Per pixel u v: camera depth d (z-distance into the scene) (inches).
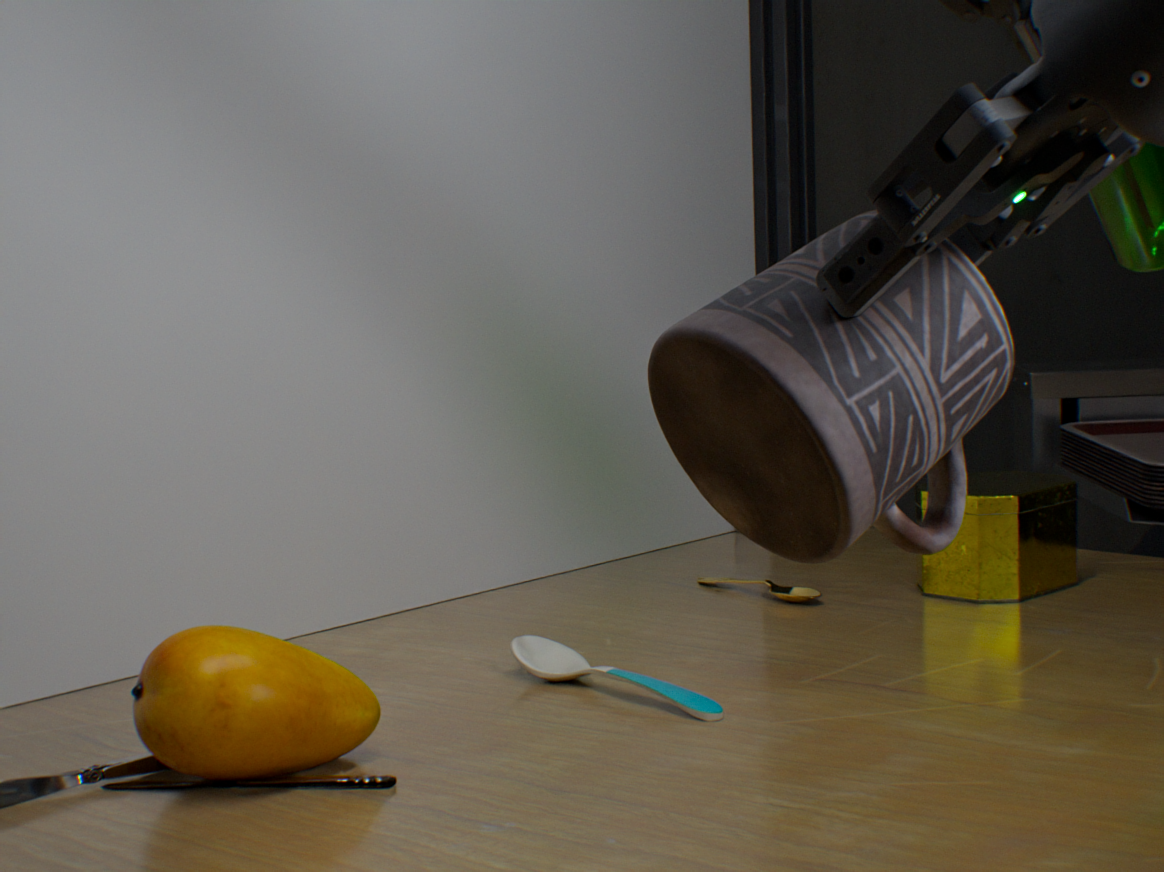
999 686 60.86
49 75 62.08
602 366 78.77
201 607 66.87
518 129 75.15
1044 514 71.63
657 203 80.33
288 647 54.31
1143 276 113.84
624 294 79.37
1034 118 33.51
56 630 63.29
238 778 53.88
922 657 64.34
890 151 96.78
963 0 48.65
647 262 80.14
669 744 56.40
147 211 64.67
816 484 35.77
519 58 74.99
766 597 72.93
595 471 78.82
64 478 63.18
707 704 58.76
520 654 63.49
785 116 82.77
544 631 69.22
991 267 103.25
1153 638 65.63
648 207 80.00
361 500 71.13
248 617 68.16
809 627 68.53
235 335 67.19
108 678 64.64
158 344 65.21
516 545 76.23
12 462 61.95
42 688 63.07
